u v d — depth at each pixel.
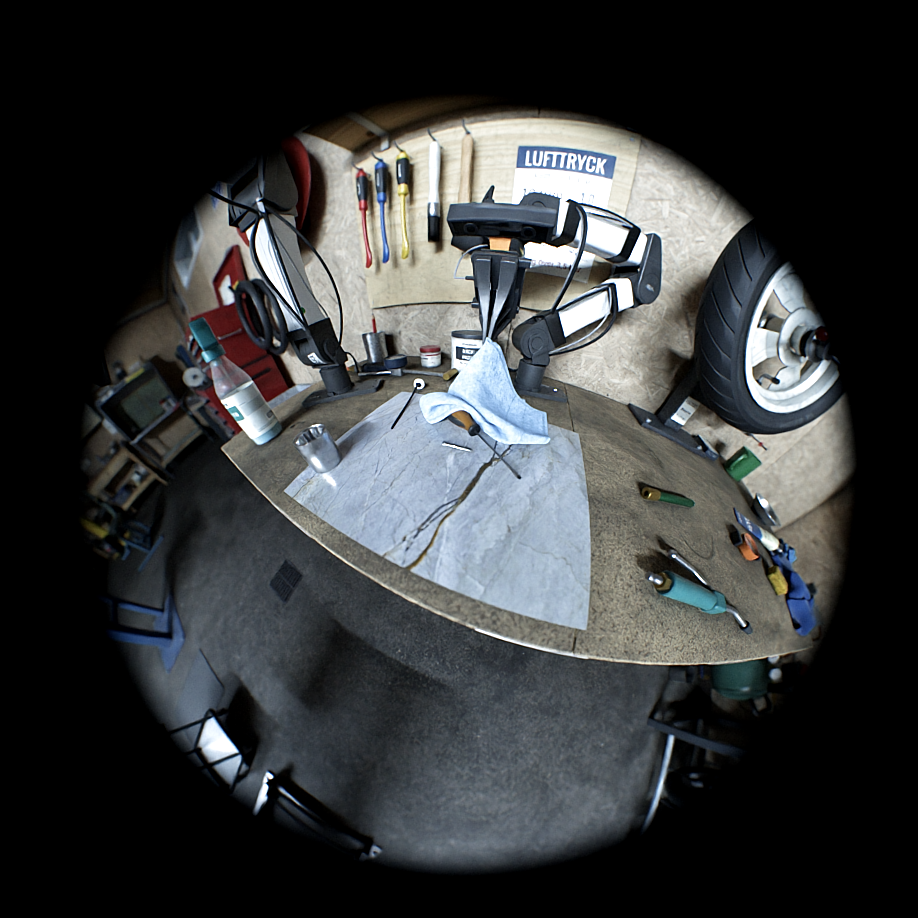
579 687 0.535
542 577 0.136
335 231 0.243
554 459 0.231
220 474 1.219
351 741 0.340
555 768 0.288
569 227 0.117
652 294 0.161
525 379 0.343
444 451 0.229
